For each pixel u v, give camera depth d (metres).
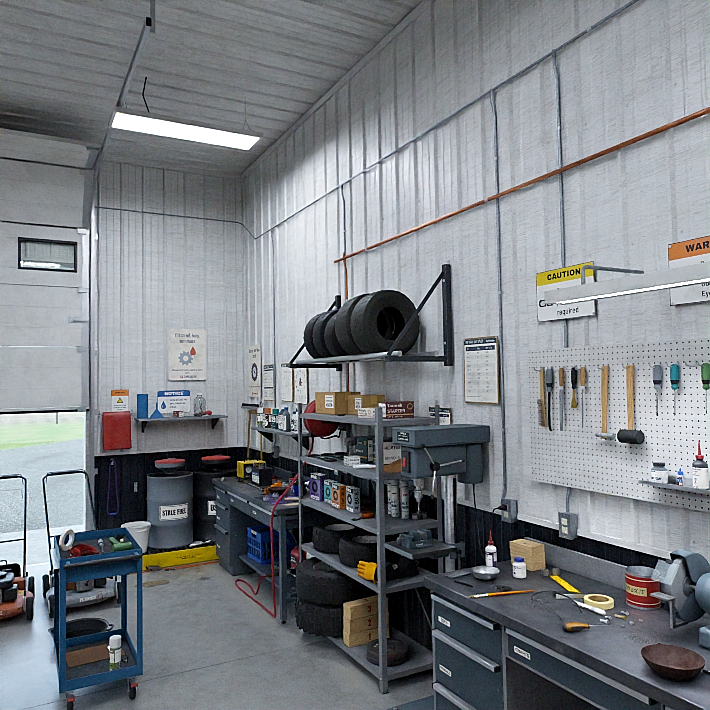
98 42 4.537
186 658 4.128
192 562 6.315
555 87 3.087
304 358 5.788
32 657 4.182
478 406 3.591
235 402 7.278
